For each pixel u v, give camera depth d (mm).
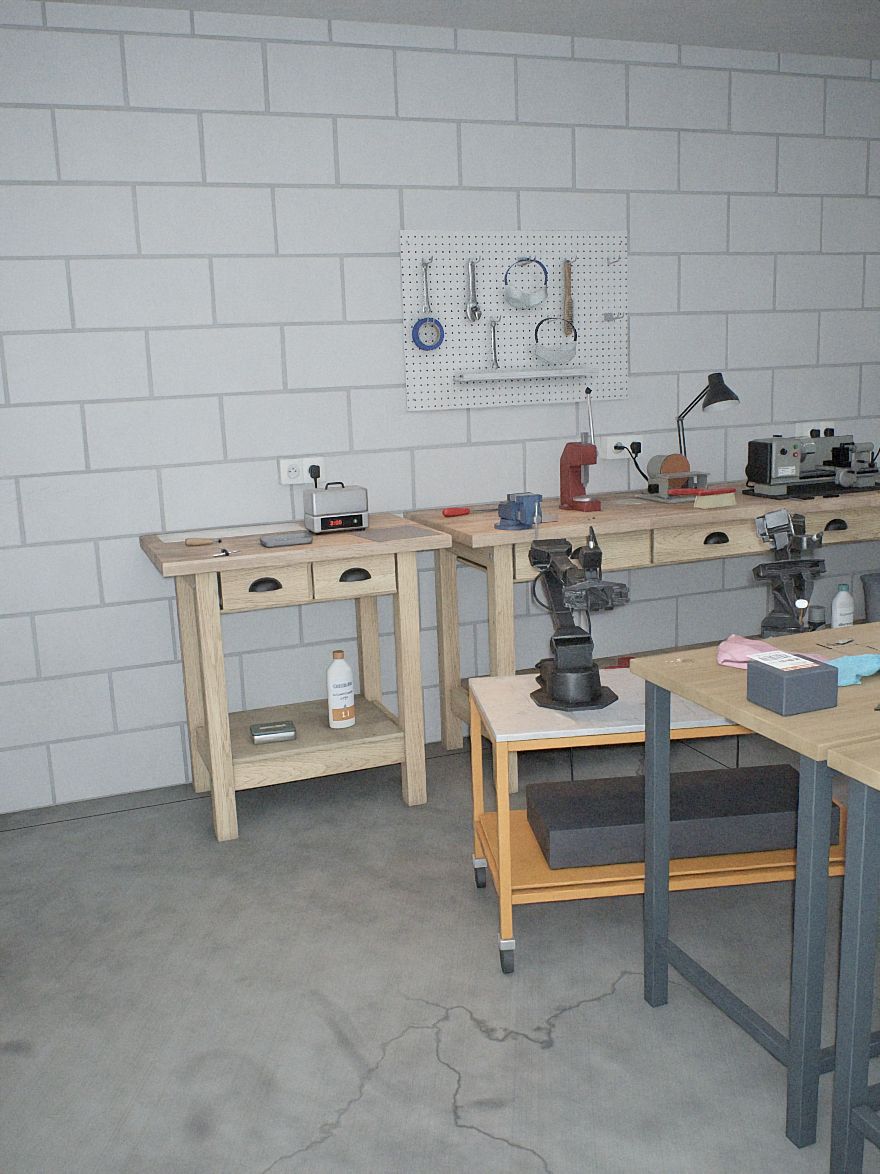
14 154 3356
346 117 3693
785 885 3006
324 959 2730
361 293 3820
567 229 4049
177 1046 2399
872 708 1977
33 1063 2356
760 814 2704
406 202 3818
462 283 3917
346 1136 2098
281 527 3746
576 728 2532
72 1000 2590
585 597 2536
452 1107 2169
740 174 4264
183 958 2758
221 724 3362
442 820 3524
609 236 4087
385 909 2967
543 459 4184
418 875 3155
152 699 3819
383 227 3805
